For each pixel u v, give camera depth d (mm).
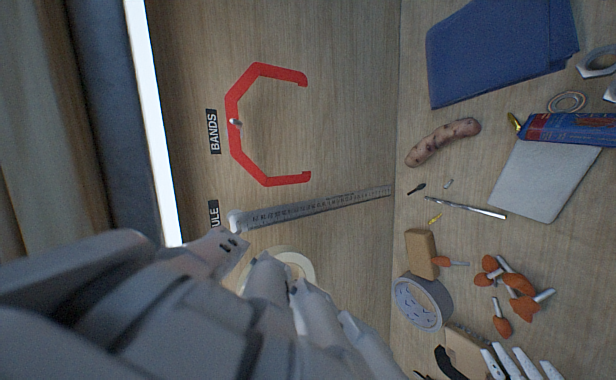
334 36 297
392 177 430
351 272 384
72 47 77
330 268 349
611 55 196
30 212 66
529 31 228
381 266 444
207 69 207
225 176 229
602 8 197
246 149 240
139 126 90
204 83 207
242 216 216
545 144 230
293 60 262
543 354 262
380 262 440
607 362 218
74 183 71
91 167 80
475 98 296
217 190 226
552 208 230
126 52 85
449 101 308
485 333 319
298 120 277
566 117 211
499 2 248
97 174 83
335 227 344
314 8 272
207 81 208
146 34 107
